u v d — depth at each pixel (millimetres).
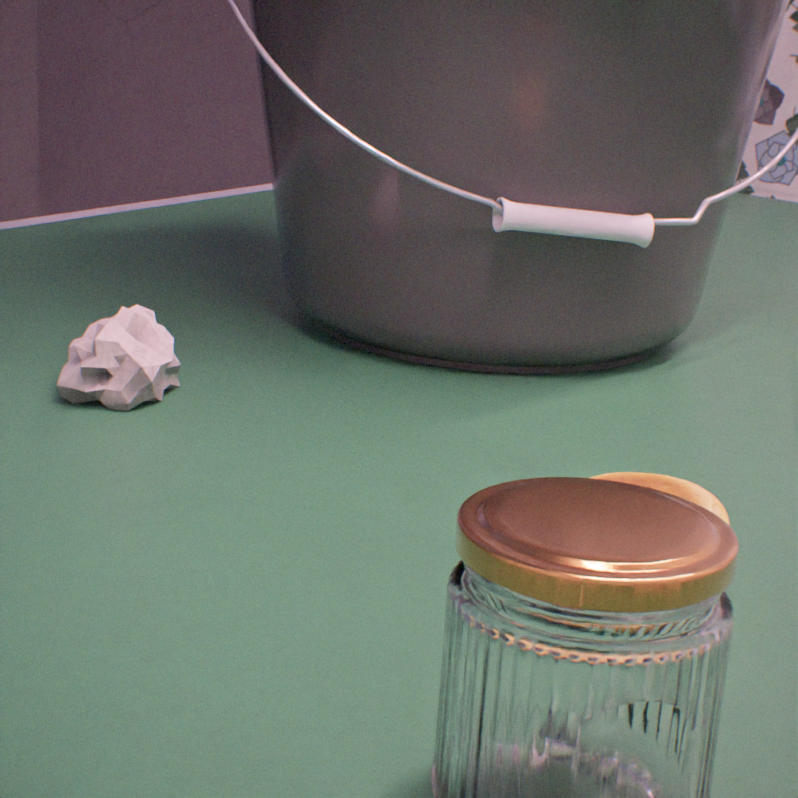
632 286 840
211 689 495
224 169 2420
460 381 839
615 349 857
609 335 847
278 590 569
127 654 514
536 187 797
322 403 787
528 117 781
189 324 918
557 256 815
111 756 453
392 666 517
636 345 864
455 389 824
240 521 630
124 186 2561
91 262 1057
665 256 845
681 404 822
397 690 501
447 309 831
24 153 2694
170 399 778
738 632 558
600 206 808
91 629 530
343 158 825
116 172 2566
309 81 825
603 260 823
